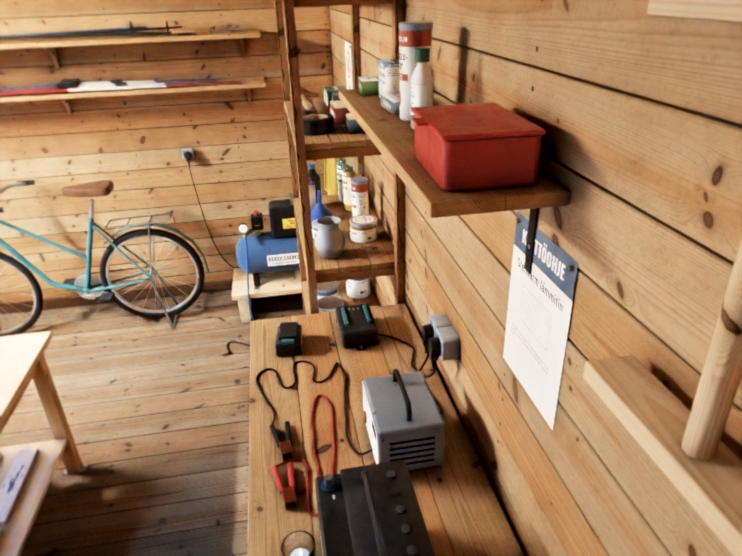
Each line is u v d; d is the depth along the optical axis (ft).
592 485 2.692
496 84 3.306
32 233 10.438
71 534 7.129
